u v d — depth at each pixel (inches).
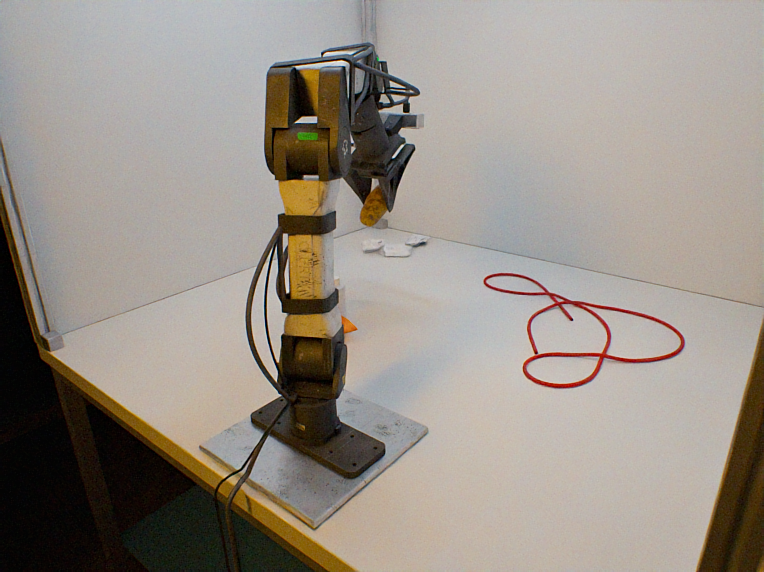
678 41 43.21
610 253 51.77
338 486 26.30
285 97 25.32
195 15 45.19
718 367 36.40
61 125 39.14
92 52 39.66
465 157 58.40
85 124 40.41
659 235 48.54
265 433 26.60
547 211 54.47
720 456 28.24
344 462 27.30
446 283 50.91
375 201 38.90
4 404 84.69
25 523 62.25
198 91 46.94
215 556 47.23
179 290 49.74
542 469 27.70
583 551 22.96
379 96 36.81
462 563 22.56
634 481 26.74
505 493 26.21
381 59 61.30
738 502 11.90
